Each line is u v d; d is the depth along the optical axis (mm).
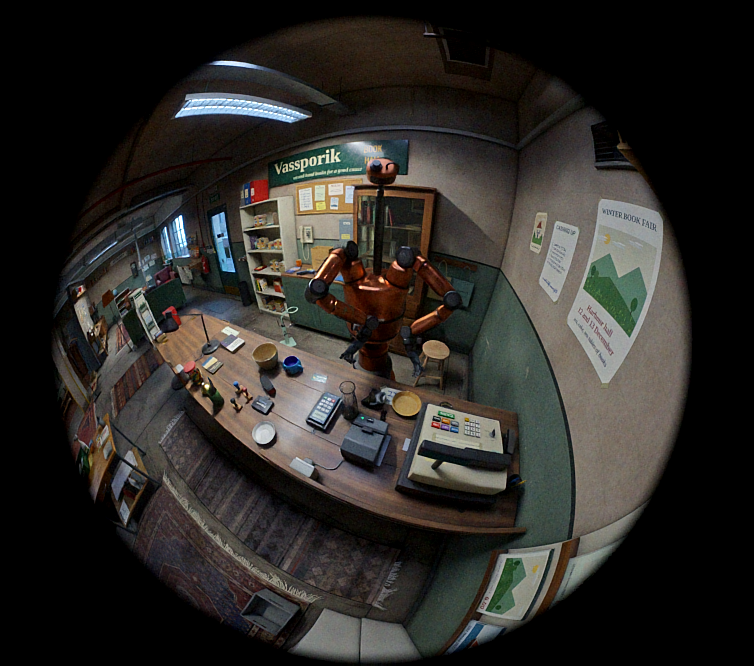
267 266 2999
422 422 781
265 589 443
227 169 2042
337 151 1619
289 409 916
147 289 3648
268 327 2990
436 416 753
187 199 2634
